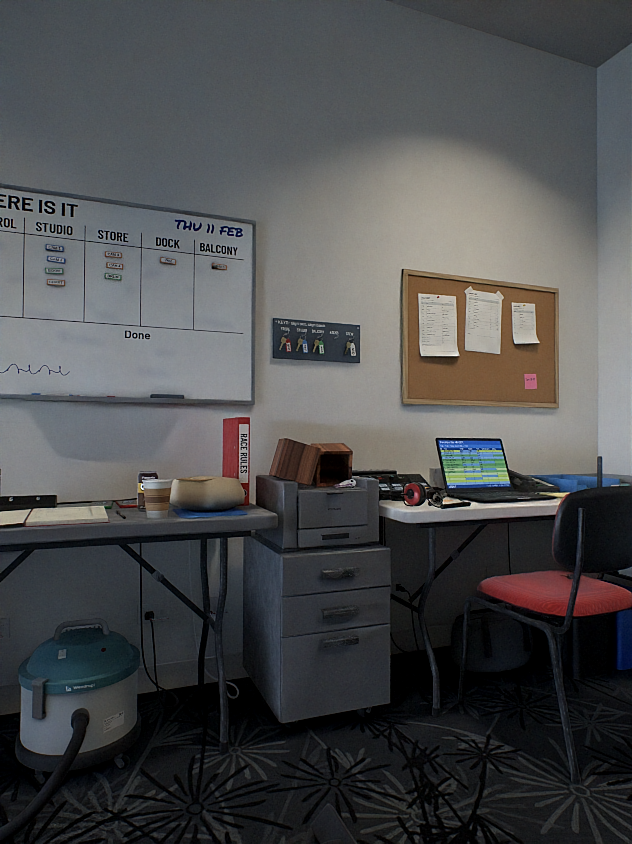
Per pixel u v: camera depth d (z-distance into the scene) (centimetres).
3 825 145.3
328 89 253.5
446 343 272.9
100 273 216.2
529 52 295.7
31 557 207.4
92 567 214.9
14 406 206.1
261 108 242.0
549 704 212.3
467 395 276.9
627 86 294.7
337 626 191.6
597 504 176.0
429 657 206.2
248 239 237.6
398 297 265.0
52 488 210.3
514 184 290.8
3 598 203.9
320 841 136.8
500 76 288.6
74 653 165.9
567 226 303.4
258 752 179.3
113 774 167.3
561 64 303.5
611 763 174.2
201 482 182.6
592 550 177.5
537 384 292.8
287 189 245.7
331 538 193.9
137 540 170.8
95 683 162.0
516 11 271.3
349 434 254.8
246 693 220.1
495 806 153.8
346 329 253.7
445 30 276.8
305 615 187.5
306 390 247.6
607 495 176.7
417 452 267.5
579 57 304.0
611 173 303.2
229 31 237.4
